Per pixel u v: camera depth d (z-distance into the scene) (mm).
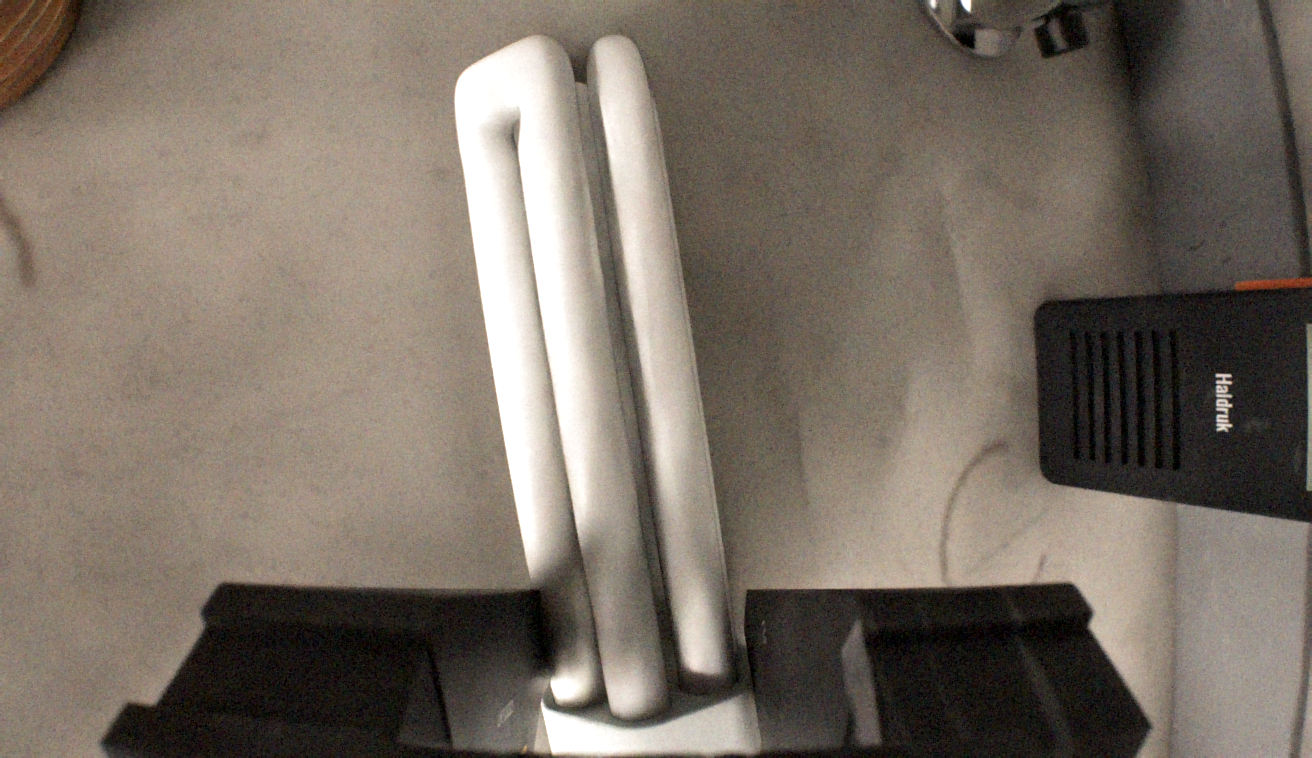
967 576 229
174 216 137
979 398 229
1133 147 268
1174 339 194
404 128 156
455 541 163
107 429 132
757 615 144
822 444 203
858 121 207
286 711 61
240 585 74
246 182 143
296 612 71
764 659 134
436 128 159
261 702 62
